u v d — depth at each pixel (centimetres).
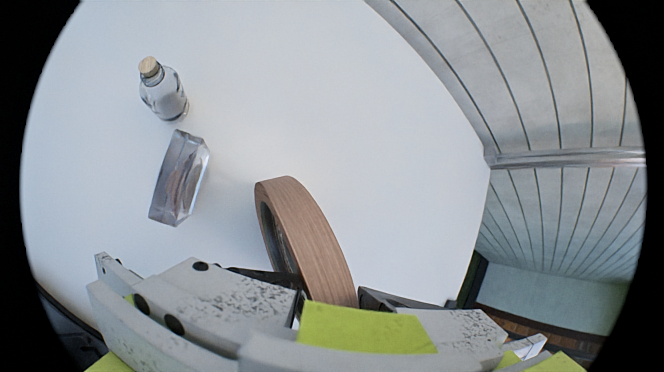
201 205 19.9
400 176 34.3
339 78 28.2
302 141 25.7
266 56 22.9
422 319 5.7
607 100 14.7
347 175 29.0
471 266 218.4
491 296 225.3
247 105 22.1
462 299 214.1
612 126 17.0
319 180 26.9
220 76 20.3
